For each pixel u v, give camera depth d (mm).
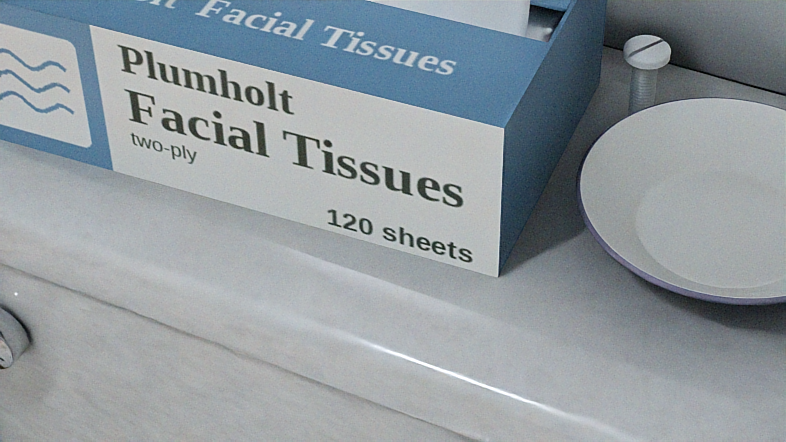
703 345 574
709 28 696
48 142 650
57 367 698
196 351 641
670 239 603
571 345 575
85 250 624
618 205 608
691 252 598
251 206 627
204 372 648
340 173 597
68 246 627
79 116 633
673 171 628
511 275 600
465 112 559
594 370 567
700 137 633
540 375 568
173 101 608
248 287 602
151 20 600
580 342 576
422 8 601
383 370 582
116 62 606
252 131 601
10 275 667
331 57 583
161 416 684
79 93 625
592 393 561
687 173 629
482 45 587
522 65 578
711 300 558
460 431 583
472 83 571
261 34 593
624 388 562
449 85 570
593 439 556
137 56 600
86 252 624
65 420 724
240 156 612
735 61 700
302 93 579
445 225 593
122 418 700
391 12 602
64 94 629
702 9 692
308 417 635
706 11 692
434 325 585
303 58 583
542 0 606
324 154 594
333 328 588
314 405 627
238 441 669
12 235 636
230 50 587
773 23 680
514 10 587
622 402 558
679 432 549
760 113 632
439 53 584
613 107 670
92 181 641
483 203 579
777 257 595
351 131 582
